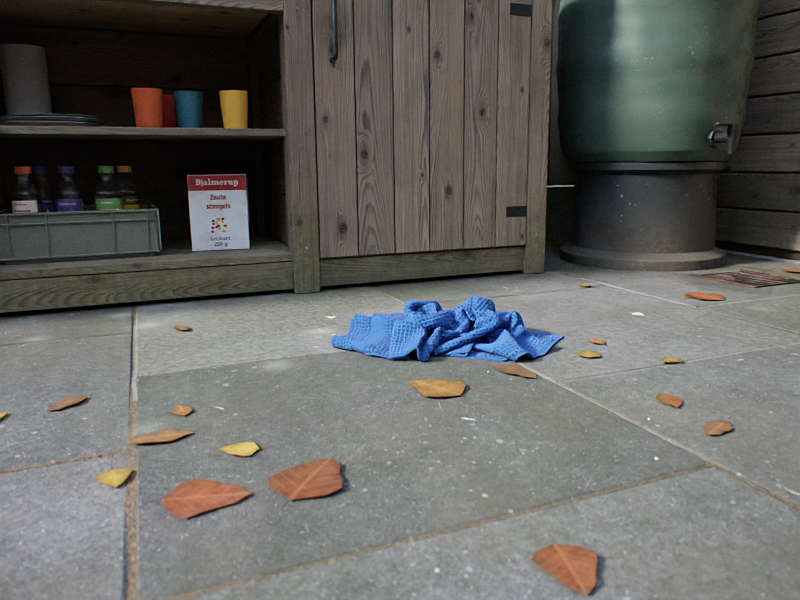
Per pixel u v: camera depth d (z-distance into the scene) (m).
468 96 1.766
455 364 1.080
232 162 2.103
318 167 1.639
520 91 1.826
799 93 2.097
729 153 1.855
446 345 1.129
